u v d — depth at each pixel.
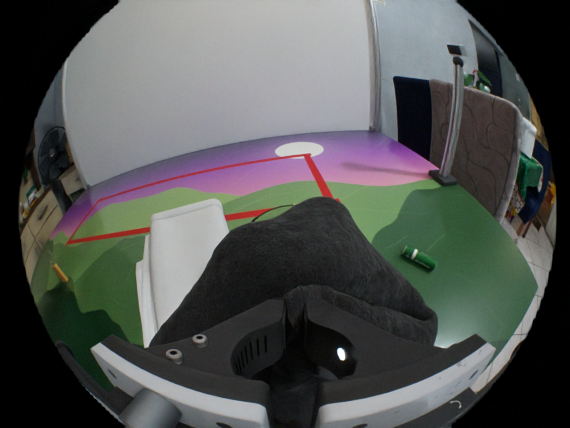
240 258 0.125
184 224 0.208
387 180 0.376
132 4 0.182
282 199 0.350
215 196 0.380
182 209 0.218
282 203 0.340
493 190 0.340
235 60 0.490
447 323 0.138
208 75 0.505
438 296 0.168
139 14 0.249
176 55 0.431
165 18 0.317
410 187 0.350
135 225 0.327
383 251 0.236
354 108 0.637
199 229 0.204
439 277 0.187
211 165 0.518
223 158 0.550
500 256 0.175
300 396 0.094
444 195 0.319
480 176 0.389
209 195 0.386
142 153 0.614
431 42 0.801
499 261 0.169
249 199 0.359
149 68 0.429
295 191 0.367
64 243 0.290
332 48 0.494
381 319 0.114
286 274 0.116
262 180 0.413
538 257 0.549
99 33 0.194
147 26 0.310
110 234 0.309
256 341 0.061
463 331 0.122
